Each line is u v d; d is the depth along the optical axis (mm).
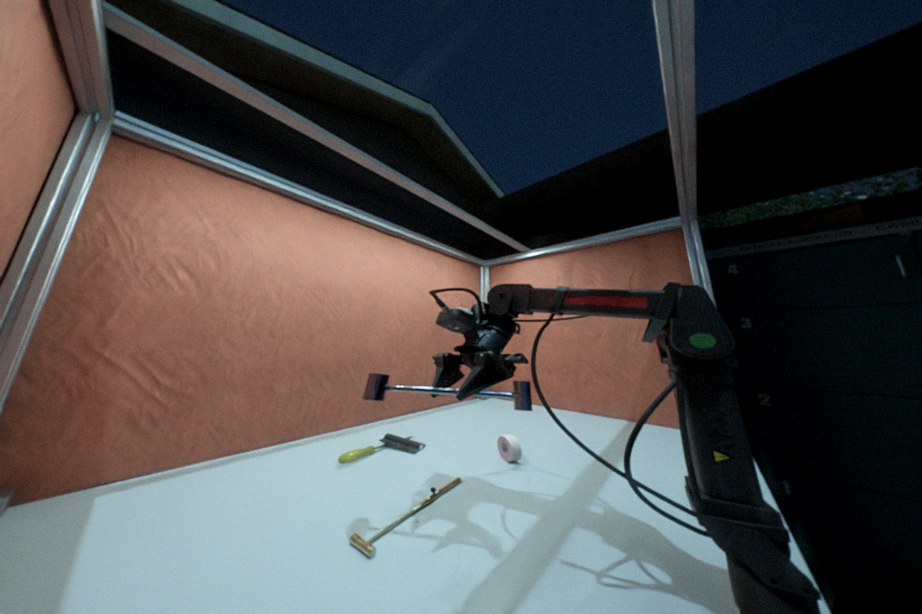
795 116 975
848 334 913
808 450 925
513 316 471
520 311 436
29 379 467
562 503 468
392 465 603
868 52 739
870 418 857
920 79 841
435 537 382
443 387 388
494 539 380
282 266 789
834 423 900
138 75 879
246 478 537
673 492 509
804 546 895
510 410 1120
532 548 364
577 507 457
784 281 1033
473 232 2098
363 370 928
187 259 639
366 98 1434
